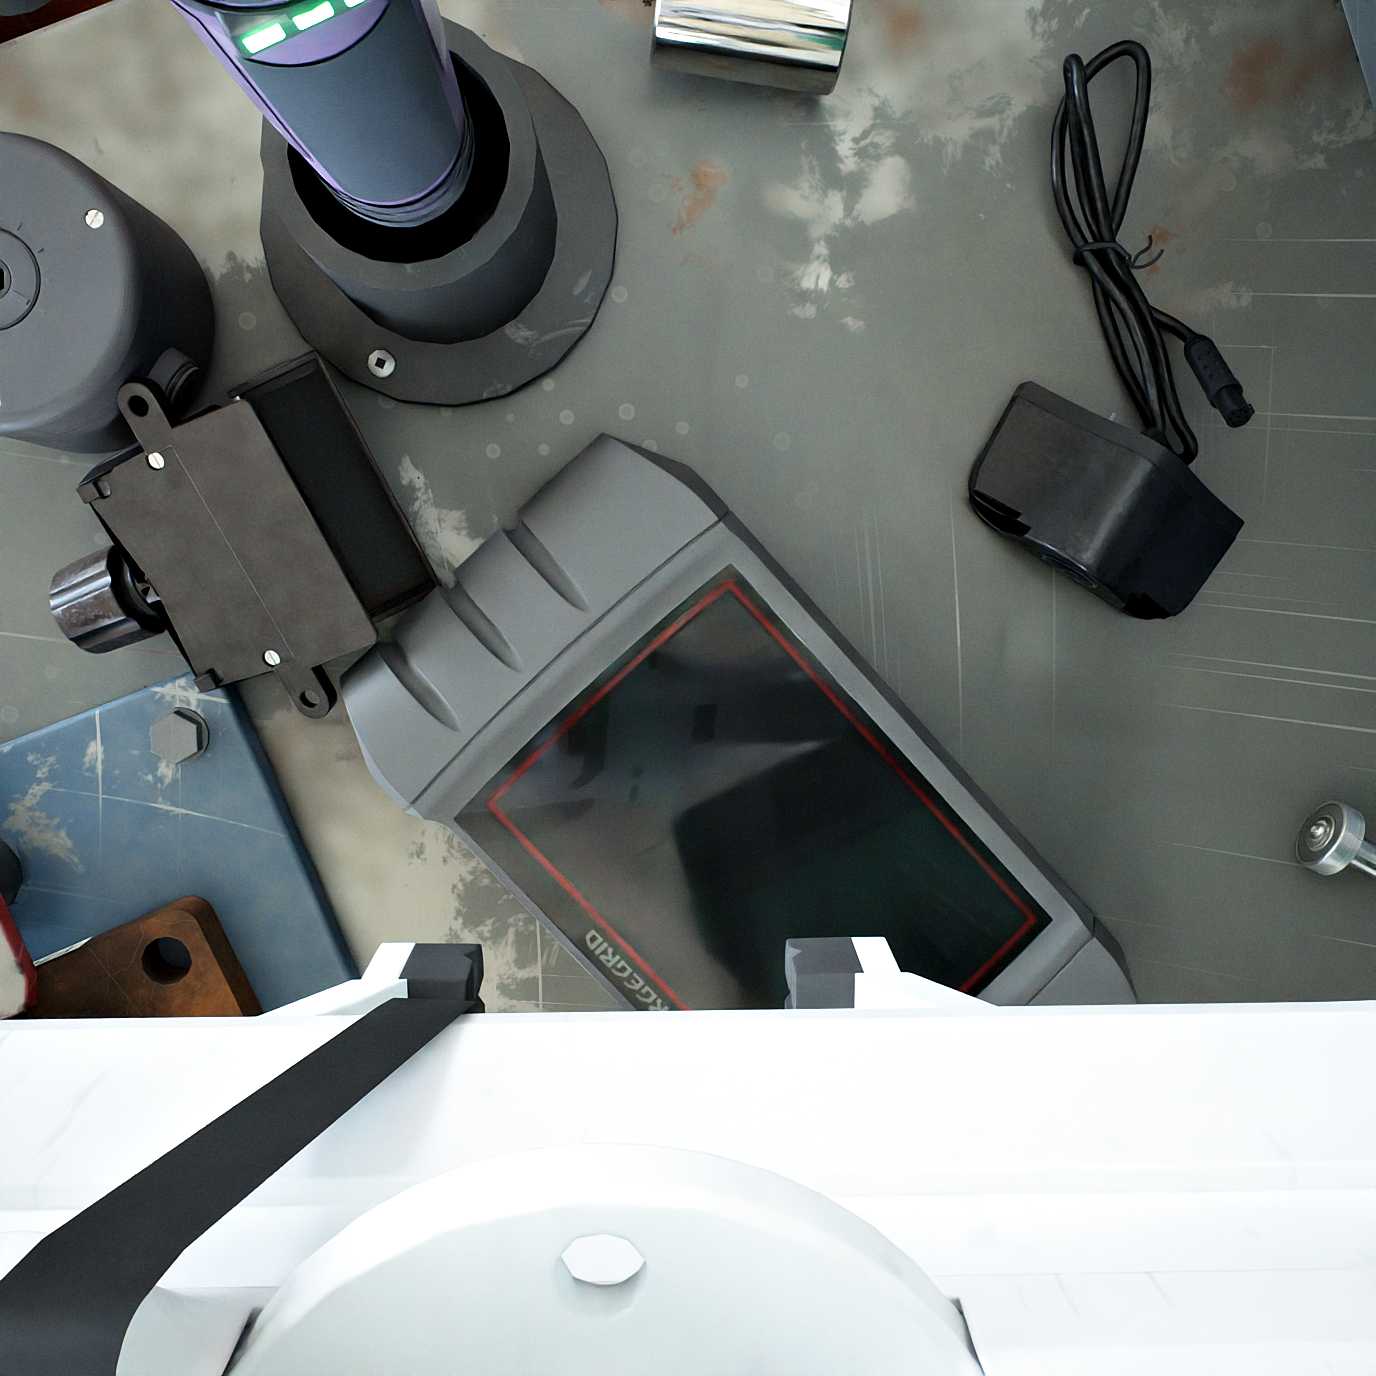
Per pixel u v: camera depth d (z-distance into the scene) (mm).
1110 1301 106
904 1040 150
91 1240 94
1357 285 419
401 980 191
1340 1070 143
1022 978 398
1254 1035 151
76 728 400
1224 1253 116
